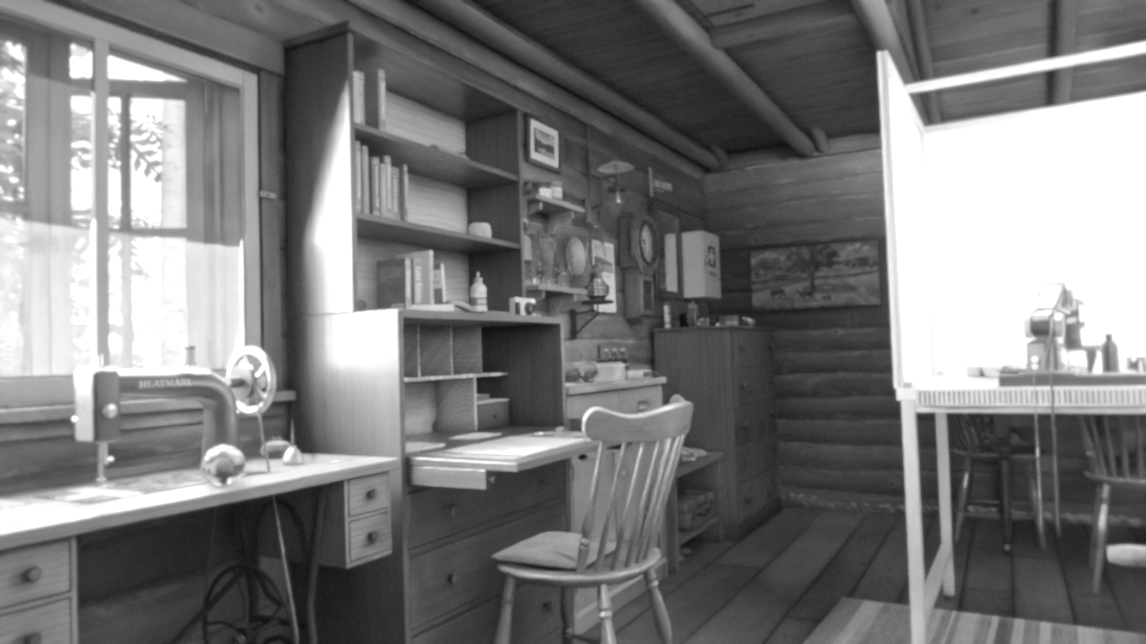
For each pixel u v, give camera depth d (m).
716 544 4.047
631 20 3.116
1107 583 3.173
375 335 2.008
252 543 1.855
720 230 5.214
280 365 2.125
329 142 2.099
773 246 5.050
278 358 2.120
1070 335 2.546
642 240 4.013
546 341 2.718
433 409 2.670
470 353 2.671
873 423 4.725
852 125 4.697
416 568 1.992
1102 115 2.846
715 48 3.248
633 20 3.116
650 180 4.464
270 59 2.124
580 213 3.720
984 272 3.029
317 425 2.100
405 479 1.969
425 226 2.327
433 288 2.444
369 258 2.435
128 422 1.751
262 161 2.104
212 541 1.801
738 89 3.658
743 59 3.574
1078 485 4.211
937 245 3.114
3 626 1.144
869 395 4.745
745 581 3.383
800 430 4.926
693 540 4.150
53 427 1.611
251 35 2.073
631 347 4.151
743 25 3.147
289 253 2.164
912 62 3.680
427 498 2.042
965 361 3.057
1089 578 3.239
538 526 2.507
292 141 2.167
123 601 1.745
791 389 4.960
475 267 2.868
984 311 3.027
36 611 1.184
